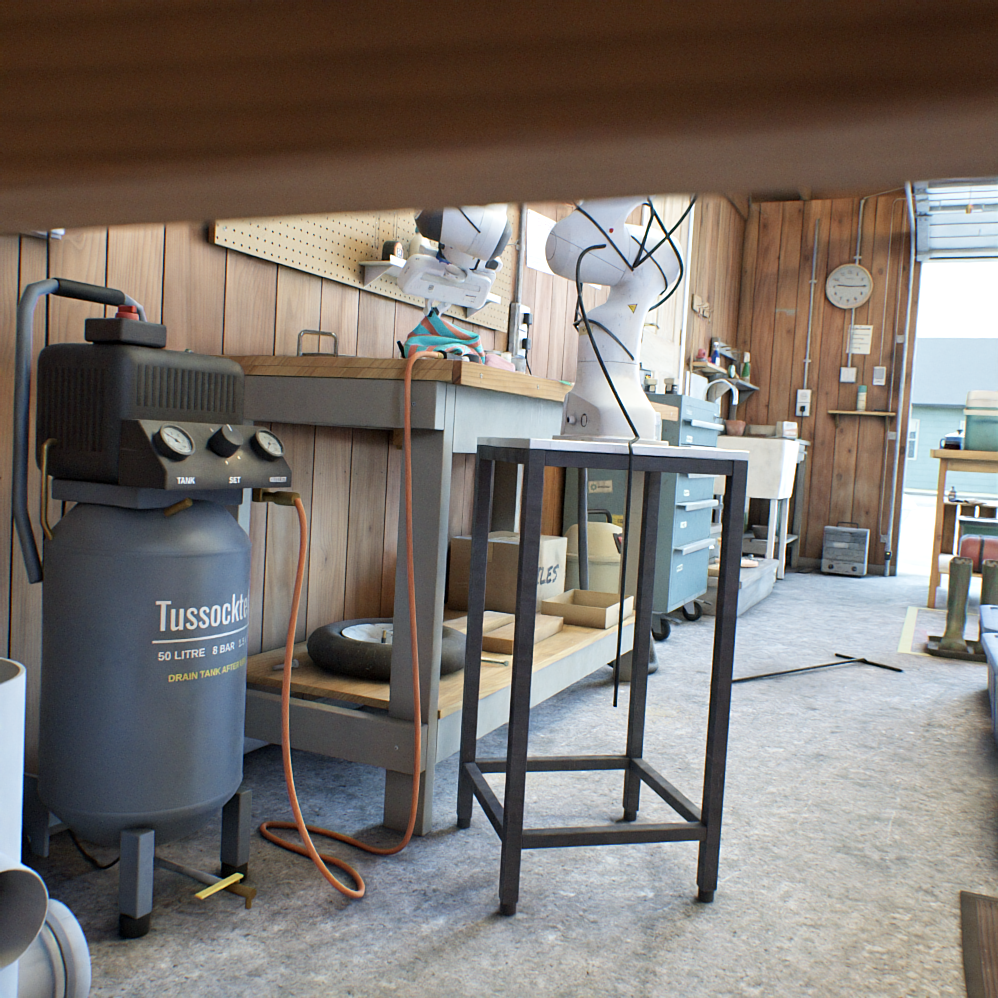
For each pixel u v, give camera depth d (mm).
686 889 1677
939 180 150
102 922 1454
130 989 1287
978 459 5012
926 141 132
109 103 178
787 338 6783
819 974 1424
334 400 1839
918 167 144
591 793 2115
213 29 168
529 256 3482
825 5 126
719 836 1626
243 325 2116
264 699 1932
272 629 2292
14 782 1073
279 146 163
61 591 1414
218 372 1539
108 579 1388
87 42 180
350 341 2496
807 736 2645
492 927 1507
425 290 1968
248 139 165
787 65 128
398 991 1319
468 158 152
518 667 1519
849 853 1871
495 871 1704
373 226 2503
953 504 7952
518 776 1532
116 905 1508
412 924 1502
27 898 1046
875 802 2160
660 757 2391
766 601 5071
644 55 136
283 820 1873
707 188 162
